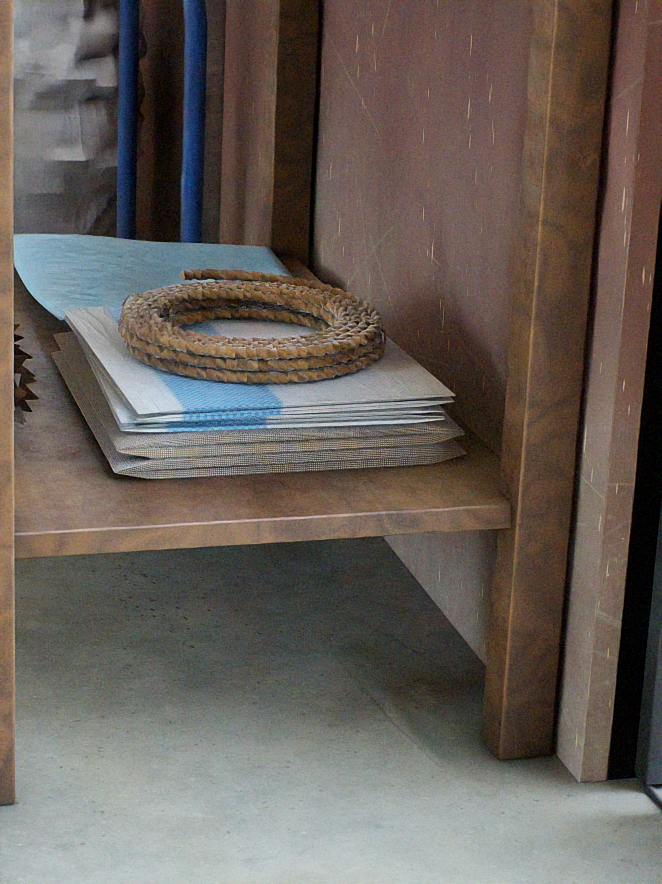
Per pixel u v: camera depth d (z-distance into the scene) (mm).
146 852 1416
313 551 1913
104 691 1635
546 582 1519
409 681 1675
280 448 1534
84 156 2580
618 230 1421
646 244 1411
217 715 1606
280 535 1464
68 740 1558
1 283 1347
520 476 1488
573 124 1414
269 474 1537
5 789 1459
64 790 1489
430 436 1562
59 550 1425
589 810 1495
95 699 1622
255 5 2295
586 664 1509
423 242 1803
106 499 1478
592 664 1502
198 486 1509
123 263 1969
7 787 1459
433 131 1765
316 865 1410
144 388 1548
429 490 1521
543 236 1434
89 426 1596
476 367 1694
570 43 1396
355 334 1606
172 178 2733
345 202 2013
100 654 1696
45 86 2539
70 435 1596
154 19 2792
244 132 2366
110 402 1566
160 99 2780
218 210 2379
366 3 1921
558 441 1486
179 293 1684
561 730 1559
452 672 1693
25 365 1749
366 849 1432
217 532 1451
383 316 1918
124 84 2483
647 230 1408
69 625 1744
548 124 1410
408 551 1882
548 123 1410
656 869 1424
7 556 1406
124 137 2503
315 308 1688
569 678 1540
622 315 1423
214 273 1720
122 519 1444
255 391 1550
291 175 2090
